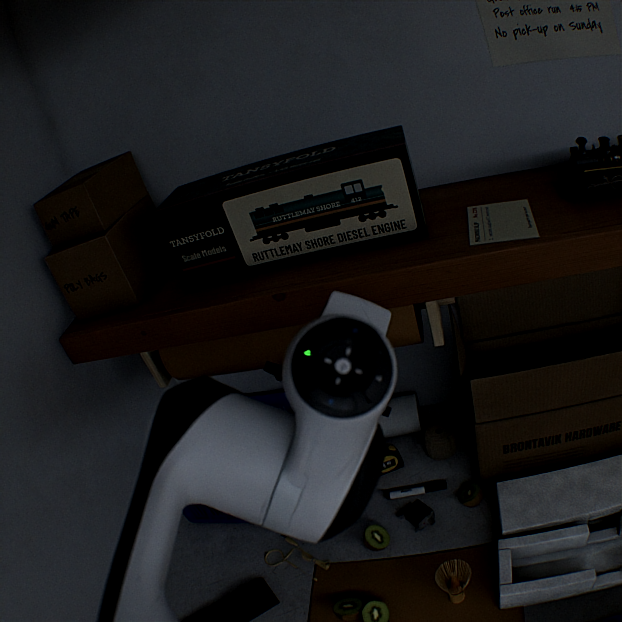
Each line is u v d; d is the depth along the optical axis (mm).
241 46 854
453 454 1116
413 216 781
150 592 274
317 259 845
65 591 790
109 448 1042
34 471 813
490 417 894
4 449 755
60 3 815
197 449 357
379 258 783
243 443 362
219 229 837
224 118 943
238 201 804
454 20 769
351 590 916
